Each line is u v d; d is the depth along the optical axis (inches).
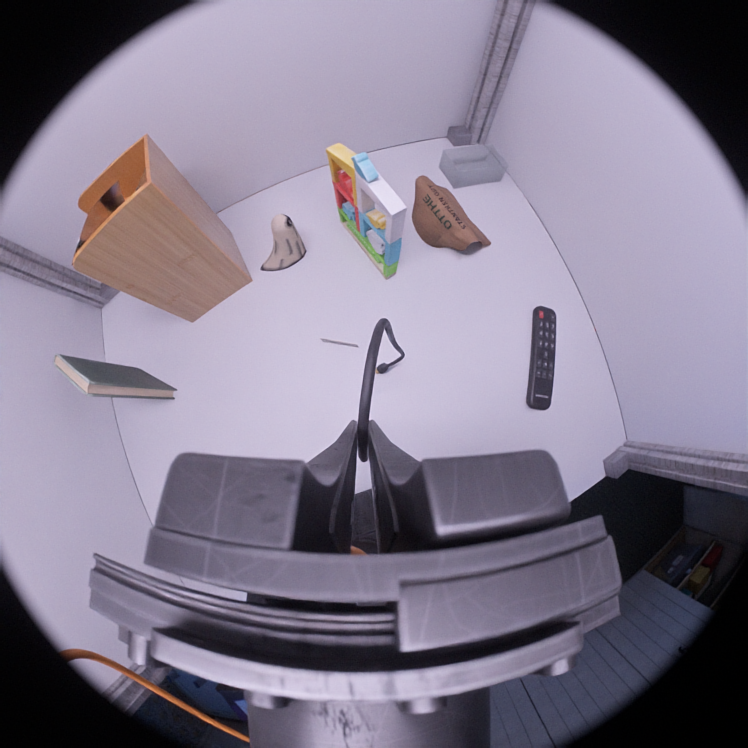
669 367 11.44
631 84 4.49
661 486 45.53
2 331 7.55
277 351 18.26
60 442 11.60
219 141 12.85
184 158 12.63
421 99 14.60
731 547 21.75
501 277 18.26
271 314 18.45
